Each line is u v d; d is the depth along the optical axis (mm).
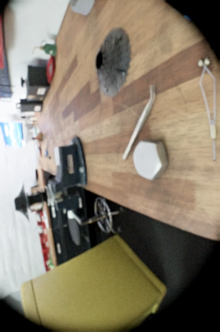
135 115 280
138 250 1453
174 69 195
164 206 239
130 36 262
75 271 1331
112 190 384
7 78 961
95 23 364
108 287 1179
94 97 416
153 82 232
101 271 1328
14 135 1974
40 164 1864
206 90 159
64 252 2012
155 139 244
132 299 1063
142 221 1367
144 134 265
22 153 2381
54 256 1903
